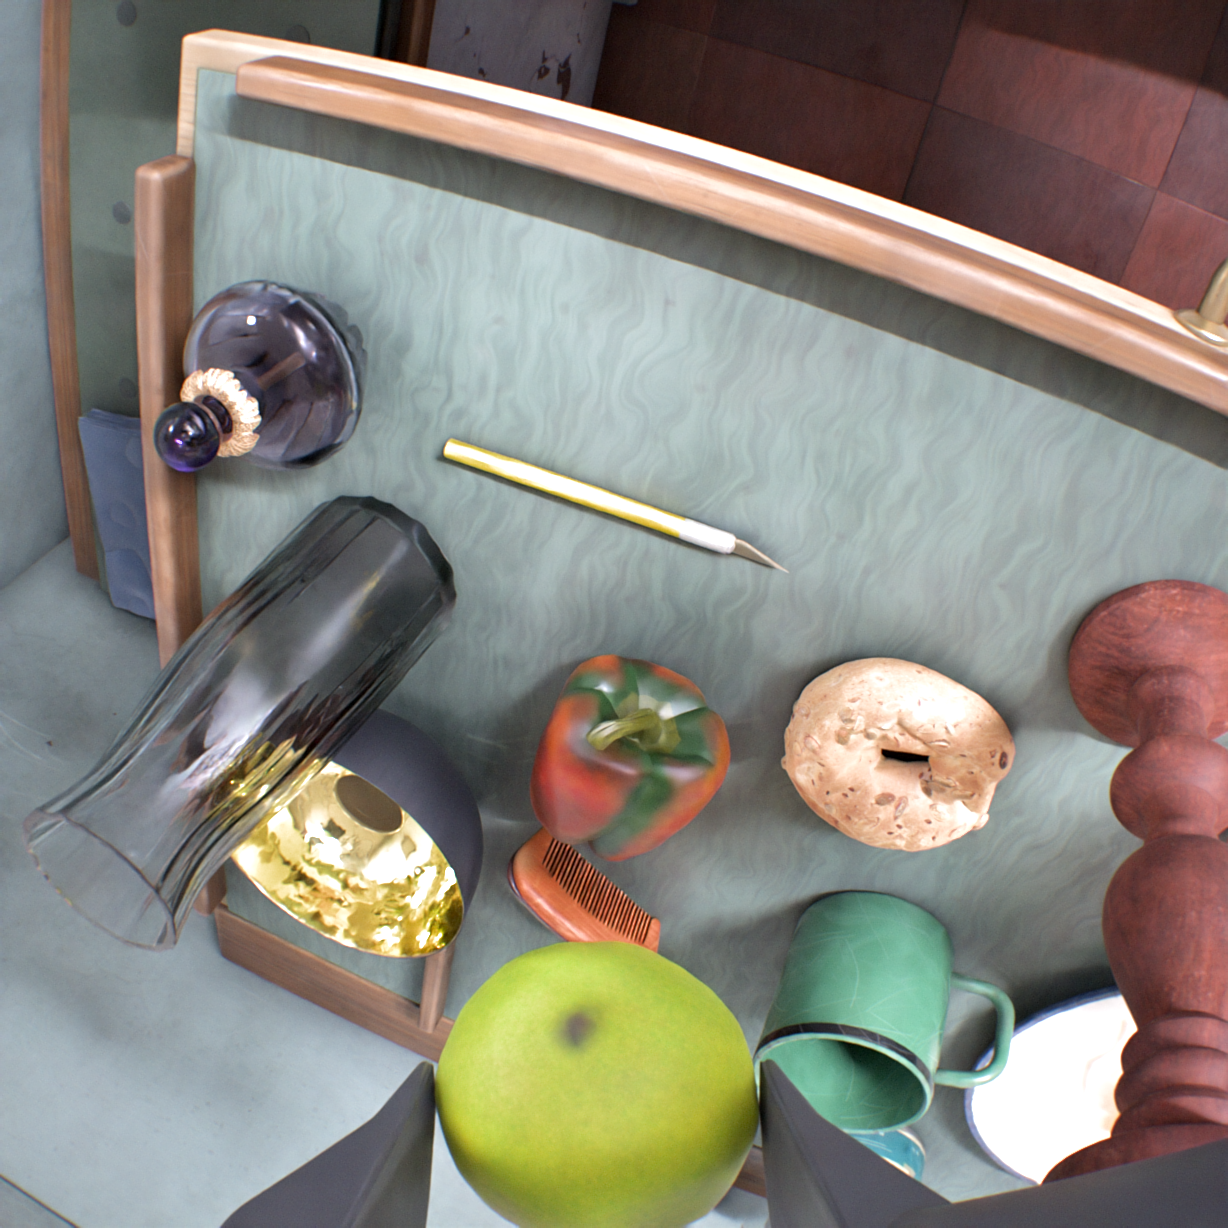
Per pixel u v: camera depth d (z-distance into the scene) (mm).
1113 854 439
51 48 722
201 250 425
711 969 577
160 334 429
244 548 516
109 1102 676
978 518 376
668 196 324
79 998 731
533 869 523
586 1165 183
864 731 412
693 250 357
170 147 709
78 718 934
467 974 667
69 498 1012
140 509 894
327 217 397
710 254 356
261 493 491
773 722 463
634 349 386
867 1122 470
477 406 424
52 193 804
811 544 407
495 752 535
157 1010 741
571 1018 194
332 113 345
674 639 456
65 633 1010
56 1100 665
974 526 379
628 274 371
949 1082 443
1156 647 360
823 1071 498
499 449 432
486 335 404
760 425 386
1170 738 316
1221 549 347
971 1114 547
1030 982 500
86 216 769
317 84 340
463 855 487
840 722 411
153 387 444
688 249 358
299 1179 161
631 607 454
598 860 555
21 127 804
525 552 457
